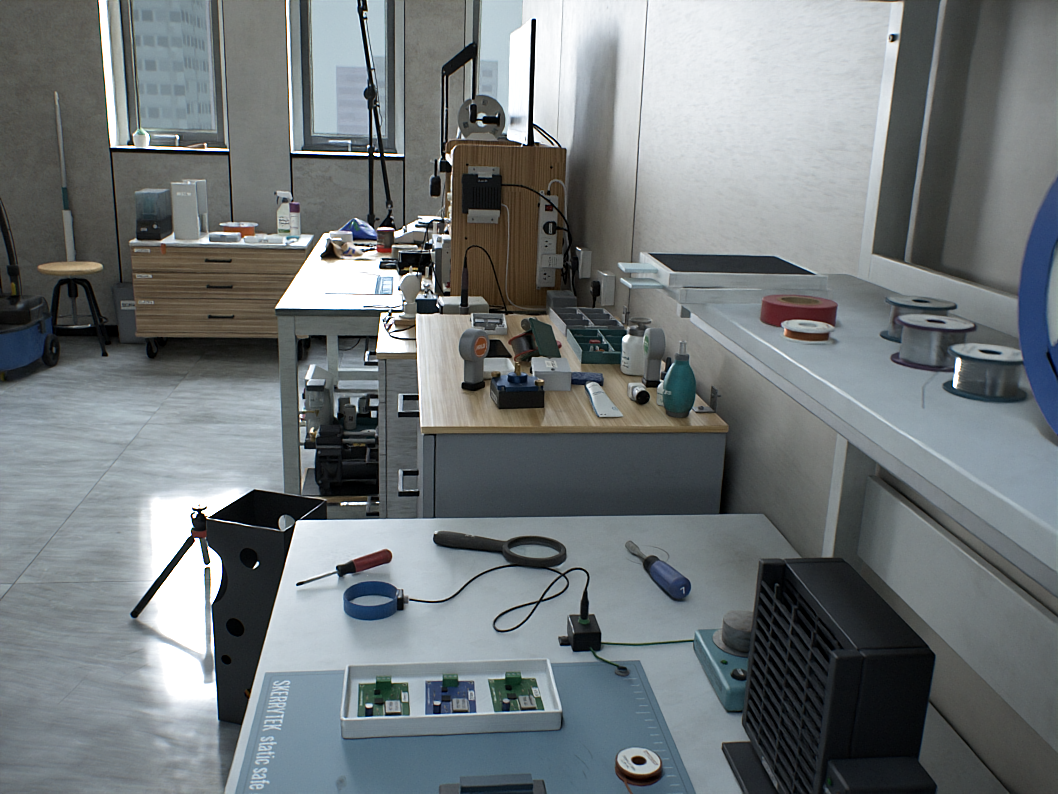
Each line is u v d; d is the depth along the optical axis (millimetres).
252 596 2118
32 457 3821
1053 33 849
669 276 917
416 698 999
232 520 2200
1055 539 424
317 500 2228
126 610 2706
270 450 3994
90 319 5775
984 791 900
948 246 1013
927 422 573
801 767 845
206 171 5624
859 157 1213
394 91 5829
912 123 1044
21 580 2851
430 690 1008
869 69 1186
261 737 935
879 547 1123
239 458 3891
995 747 932
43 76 5389
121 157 5550
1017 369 622
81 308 5751
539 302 3145
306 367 5275
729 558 1359
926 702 747
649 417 1637
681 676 1067
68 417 4312
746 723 920
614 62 2642
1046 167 858
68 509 3353
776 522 1484
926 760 941
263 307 5264
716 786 893
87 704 2281
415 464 2574
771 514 1504
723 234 1733
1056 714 817
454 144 3487
